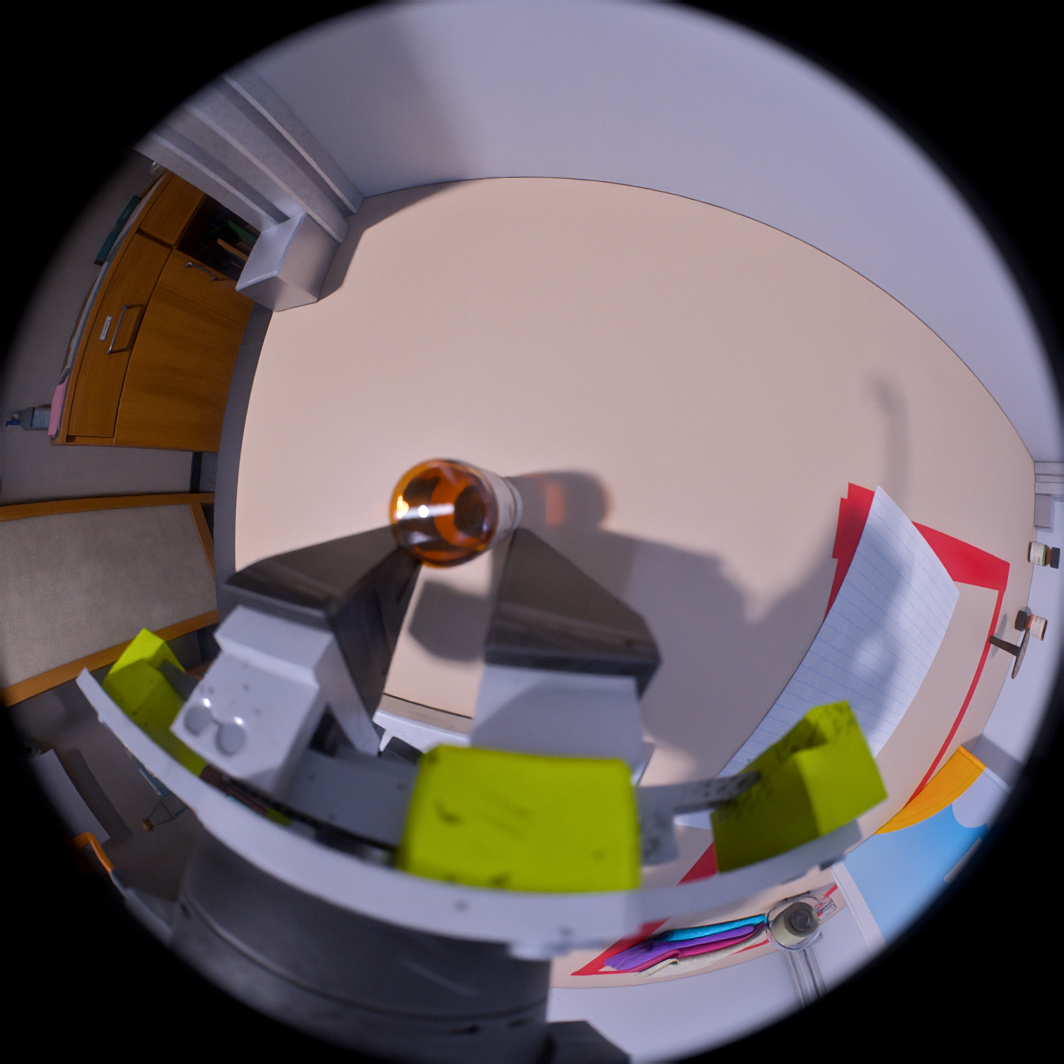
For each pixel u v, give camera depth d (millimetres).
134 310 350
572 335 124
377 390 135
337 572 59
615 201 113
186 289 500
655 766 137
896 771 117
